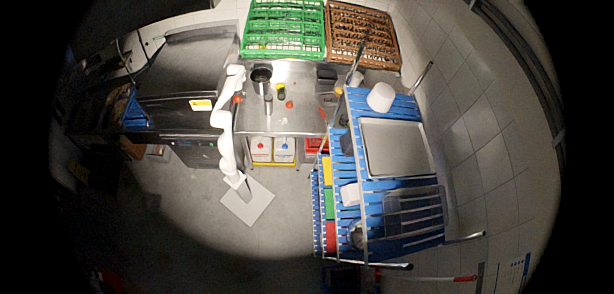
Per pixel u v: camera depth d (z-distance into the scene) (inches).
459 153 32.32
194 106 48.30
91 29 11.02
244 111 67.09
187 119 53.05
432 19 35.23
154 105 45.26
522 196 14.69
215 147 68.12
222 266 72.95
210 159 77.32
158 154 90.20
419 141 39.65
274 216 87.08
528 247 9.56
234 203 86.48
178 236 74.79
